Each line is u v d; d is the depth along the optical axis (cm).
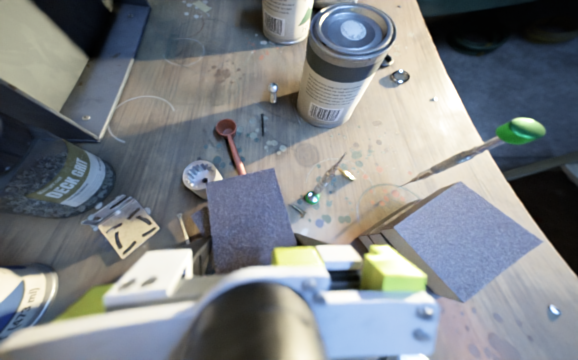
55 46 32.9
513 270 24.9
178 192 28.0
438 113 34.7
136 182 28.5
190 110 34.3
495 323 22.7
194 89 36.4
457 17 196.6
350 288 10.5
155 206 27.1
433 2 129.8
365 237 24.0
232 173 29.4
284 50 41.5
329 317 8.2
